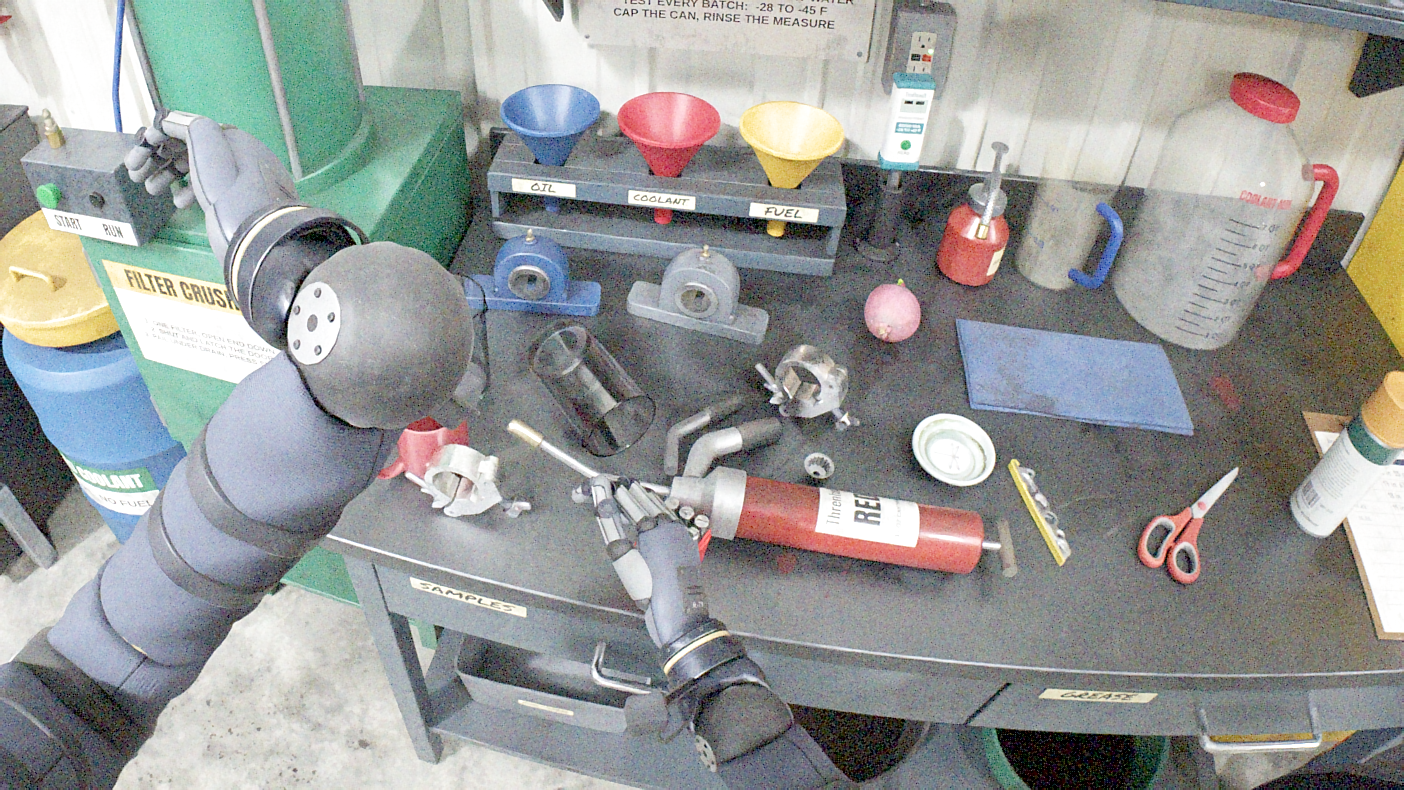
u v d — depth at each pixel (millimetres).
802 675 640
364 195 1014
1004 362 782
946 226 928
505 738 1128
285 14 924
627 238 1083
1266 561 476
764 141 1009
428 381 279
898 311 826
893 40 919
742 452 790
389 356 273
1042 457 676
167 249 1016
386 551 771
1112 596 526
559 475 815
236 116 969
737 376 879
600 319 1001
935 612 582
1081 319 809
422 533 782
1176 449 619
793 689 660
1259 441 580
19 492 1733
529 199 1237
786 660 634
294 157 996
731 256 1028
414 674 1046
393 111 1189
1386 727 353
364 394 277
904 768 916
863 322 903
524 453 848
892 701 615
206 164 390
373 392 275
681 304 941
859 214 1074
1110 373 721
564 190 1084
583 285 1032
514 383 937
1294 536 479
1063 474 650
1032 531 613
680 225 1122
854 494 655
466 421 816
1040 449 684
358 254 298
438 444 788
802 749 409
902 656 559
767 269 1015
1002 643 534
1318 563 443
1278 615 429
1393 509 432
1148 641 476
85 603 358
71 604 368
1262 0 504
